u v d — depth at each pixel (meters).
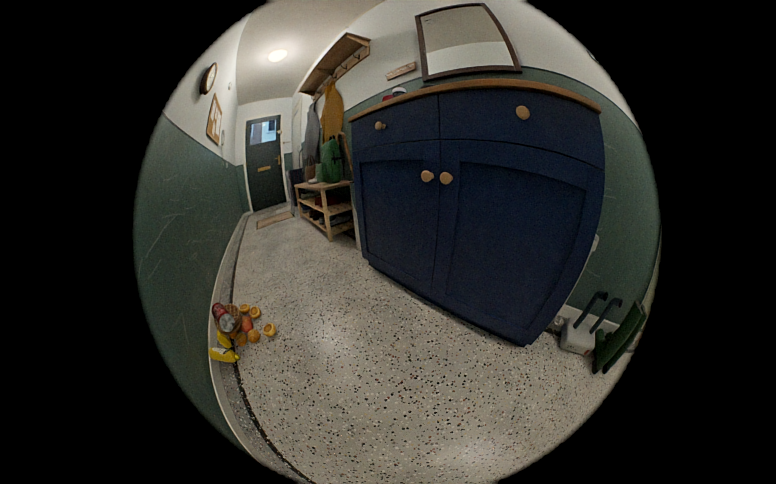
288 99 2.259
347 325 0.605
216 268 0.682
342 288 0.819
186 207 0.326
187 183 0.313
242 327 0.414
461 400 0.291
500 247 0.394
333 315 0.649
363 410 0.280
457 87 0.291
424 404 0.300
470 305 0.520
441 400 0.306
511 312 0.404
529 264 0.338
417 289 0.694
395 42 0.555
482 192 0.388
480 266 0.457
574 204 0.208
